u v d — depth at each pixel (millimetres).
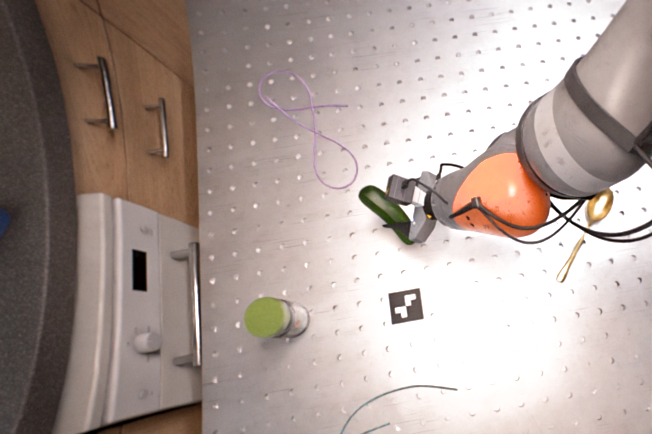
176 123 1222
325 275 906
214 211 934
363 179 956
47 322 764
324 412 845
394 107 997
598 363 873
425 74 1018
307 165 961
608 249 928
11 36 871
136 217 927
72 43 1004
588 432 844
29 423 736
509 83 1016
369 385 857
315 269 909
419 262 915
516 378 876
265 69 1015
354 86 1008
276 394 851
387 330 882
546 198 606
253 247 917
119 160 1003
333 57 1025
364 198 818
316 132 970
